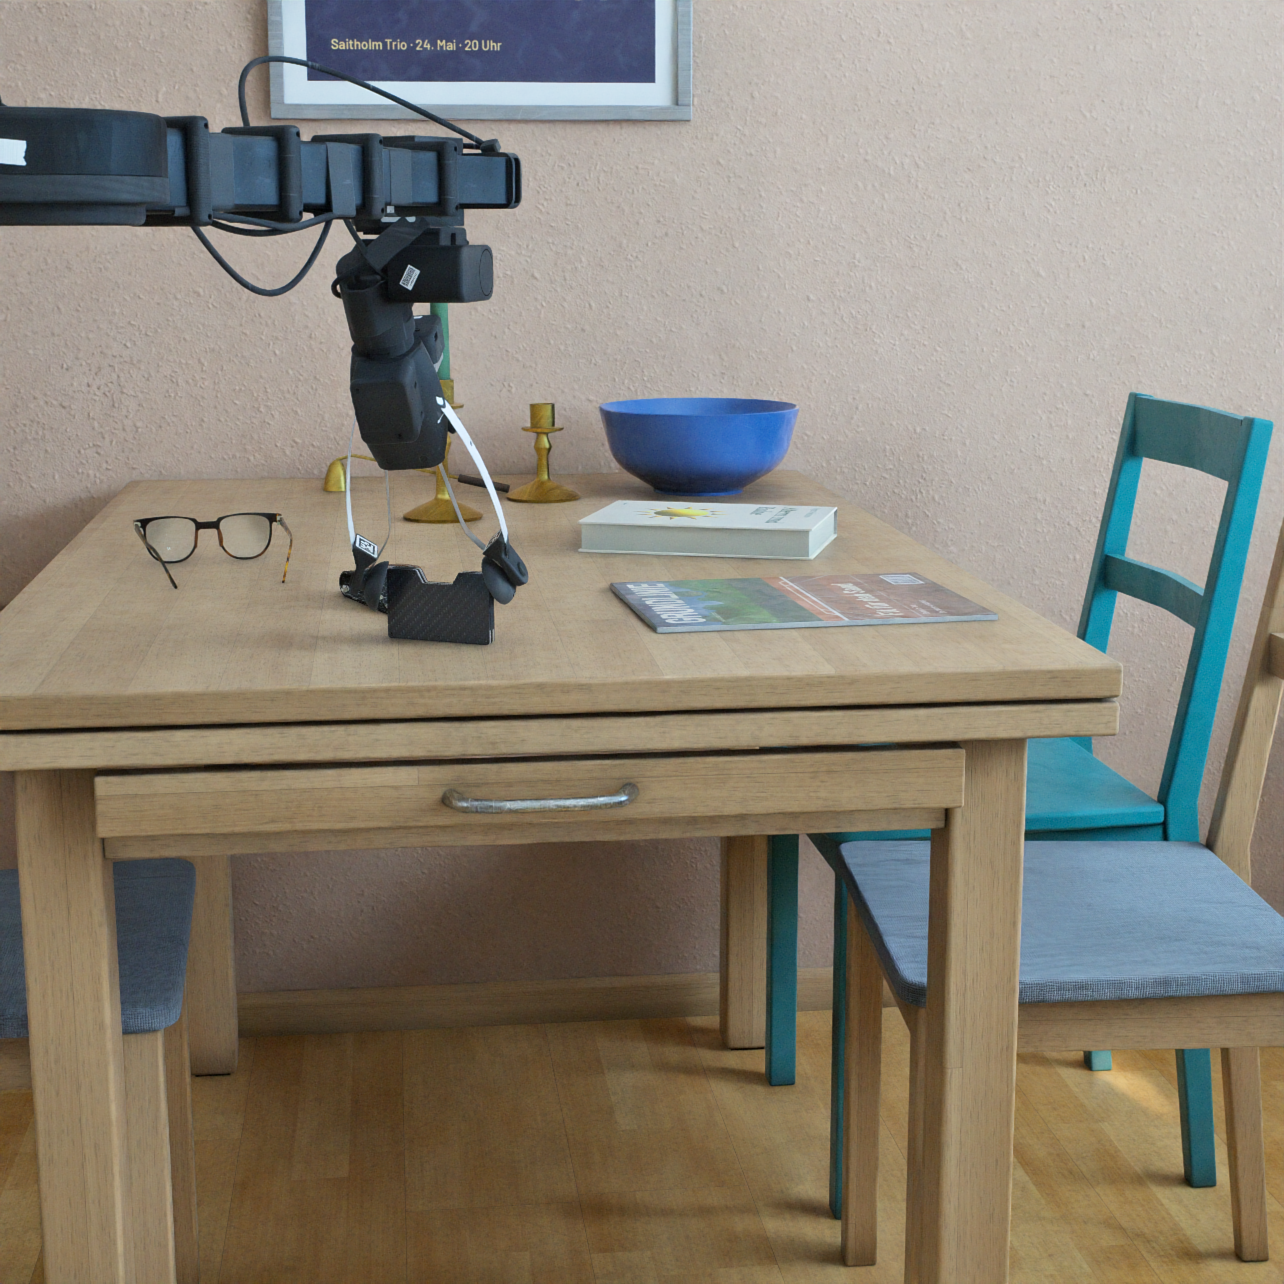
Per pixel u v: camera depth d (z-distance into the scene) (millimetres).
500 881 2787
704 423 2358
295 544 2076
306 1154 2426
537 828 1552
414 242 1393
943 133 2662
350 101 2557
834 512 2123
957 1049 1618
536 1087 2613
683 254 2652
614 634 1618
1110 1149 2436
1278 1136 2470
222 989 2620
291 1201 2309
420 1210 2288
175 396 2611
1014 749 1575
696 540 1998
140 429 2613
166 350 2598
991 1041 1620
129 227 2564
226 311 2598
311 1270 2157
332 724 1451
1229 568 2196
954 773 1513
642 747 1478
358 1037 2774
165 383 2606
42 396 2591
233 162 1169
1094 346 2741
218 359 2608
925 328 2709
